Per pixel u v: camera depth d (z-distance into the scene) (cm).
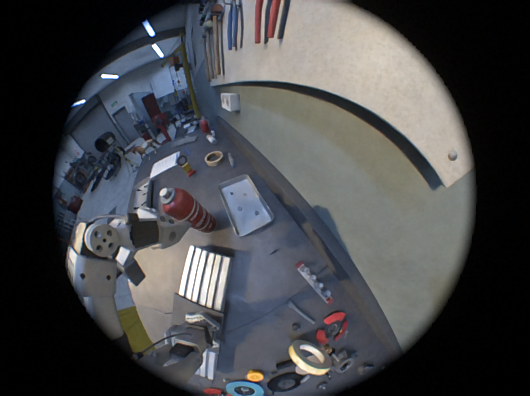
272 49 7.7
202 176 39.5
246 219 30.5
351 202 16.0
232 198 33.9
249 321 15.2
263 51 8.9
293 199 28.6
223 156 45.5
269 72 12.0
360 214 14.8
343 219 19.1
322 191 21.9
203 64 41.8
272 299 19.4
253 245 27.4
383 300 9.1
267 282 22.0
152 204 29.7
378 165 9.3
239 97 30.5
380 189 10.2
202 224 21.7
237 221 29.9
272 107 21.5
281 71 10.4
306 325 14.3
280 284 21.9
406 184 6.2
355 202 15.2
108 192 103.4
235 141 48.4
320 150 17.6
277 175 33.1
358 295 14.5
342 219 19.4
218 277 19.1
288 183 31.6
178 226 11.0
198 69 61.7
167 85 205.0
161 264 19.5
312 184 23.9
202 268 19.2
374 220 12.3
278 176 32.9
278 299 19.4
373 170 10.3
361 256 16.4
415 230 5.3
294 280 22.5
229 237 28.0
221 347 8.7
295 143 22.3
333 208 20.8
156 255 20.5
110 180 121.5
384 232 10.7
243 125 40.5
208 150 49.7
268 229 30.4
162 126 96.4
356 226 16.3
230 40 8.5
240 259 25.0
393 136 5.8
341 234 20.9
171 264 20.5
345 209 17.8
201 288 16.8
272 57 9.1
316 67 6.5
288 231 30.4
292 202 28.6
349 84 5.4
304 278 22.8
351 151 12.3
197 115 177.1
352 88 5.5
